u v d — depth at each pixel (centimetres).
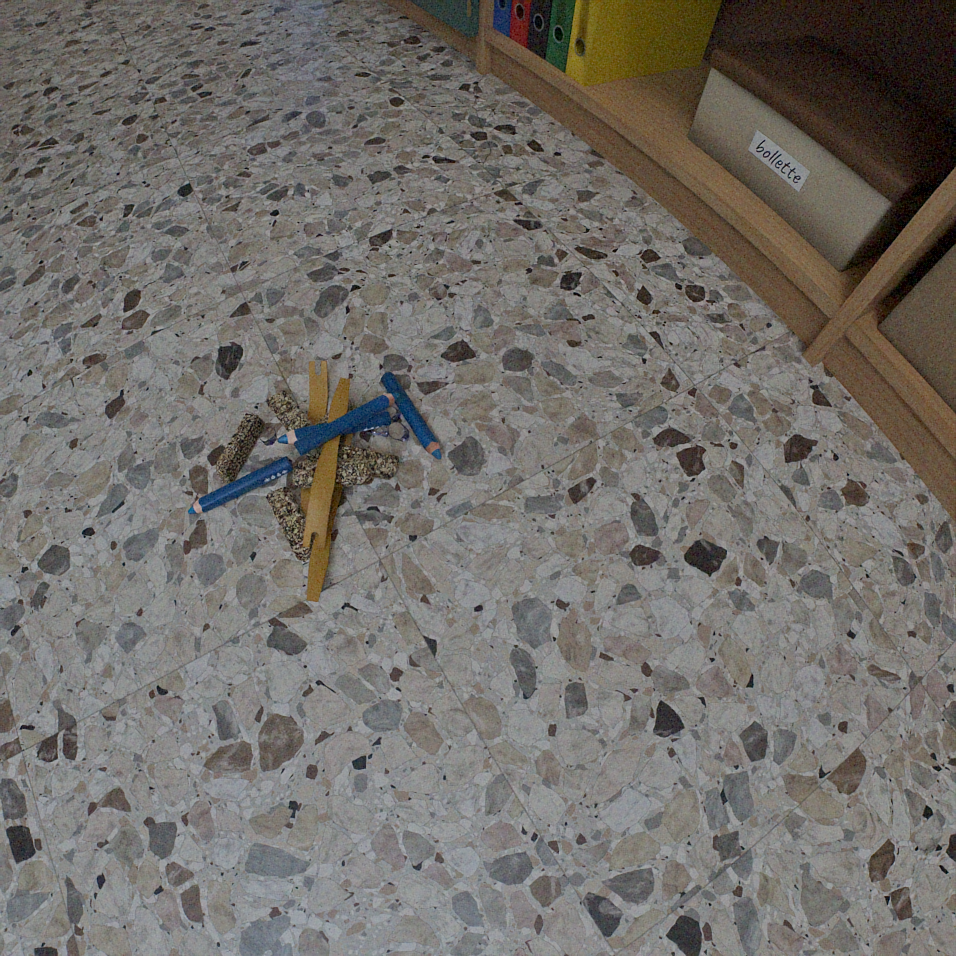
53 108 88.0
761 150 56.4
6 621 46.5
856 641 46.6
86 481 53.1
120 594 48.1
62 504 52.0
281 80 88.1
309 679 45.5
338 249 67.0
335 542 50.7
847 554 50.4
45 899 36.6
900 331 49.2
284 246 67.5
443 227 68.8
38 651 45.5
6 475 53.3
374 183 73.0
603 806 41.2
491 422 56.3
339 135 78.8
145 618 47.3
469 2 75.4
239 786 41.5
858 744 42.5
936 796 40.2
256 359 59.6
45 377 59.0
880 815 39.8
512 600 48.6
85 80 92.6
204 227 69.6
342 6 104.2
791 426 56.7
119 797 40.5
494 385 58.2
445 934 37.0
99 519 51.3
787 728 43.5
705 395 58.1
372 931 37.0
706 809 40.9
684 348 60.9
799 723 43.6
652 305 63.6
